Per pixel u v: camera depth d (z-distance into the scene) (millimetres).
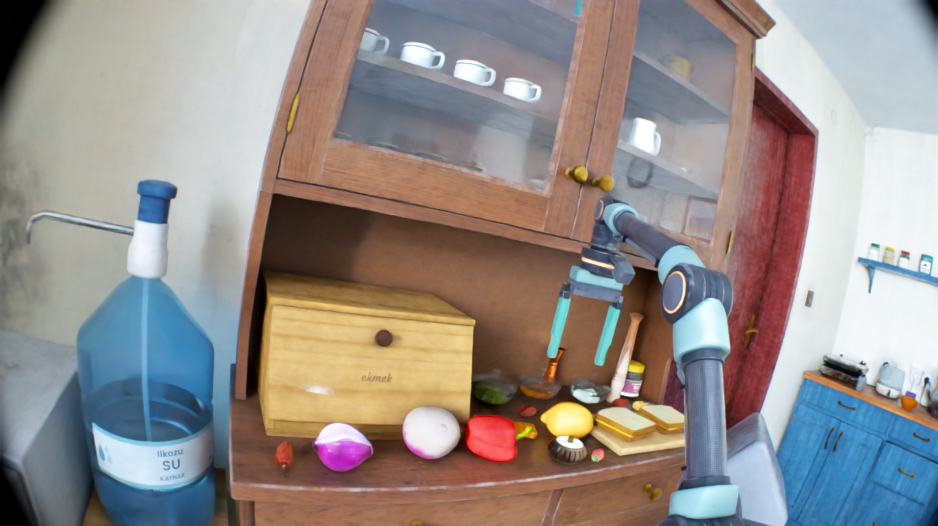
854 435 1730
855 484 1639
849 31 1361
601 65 815
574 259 1180
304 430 670
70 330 677
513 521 745
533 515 764
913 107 1589
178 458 582
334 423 693
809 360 2149
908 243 1906
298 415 652
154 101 692
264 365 699
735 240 1794
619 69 835
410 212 713
